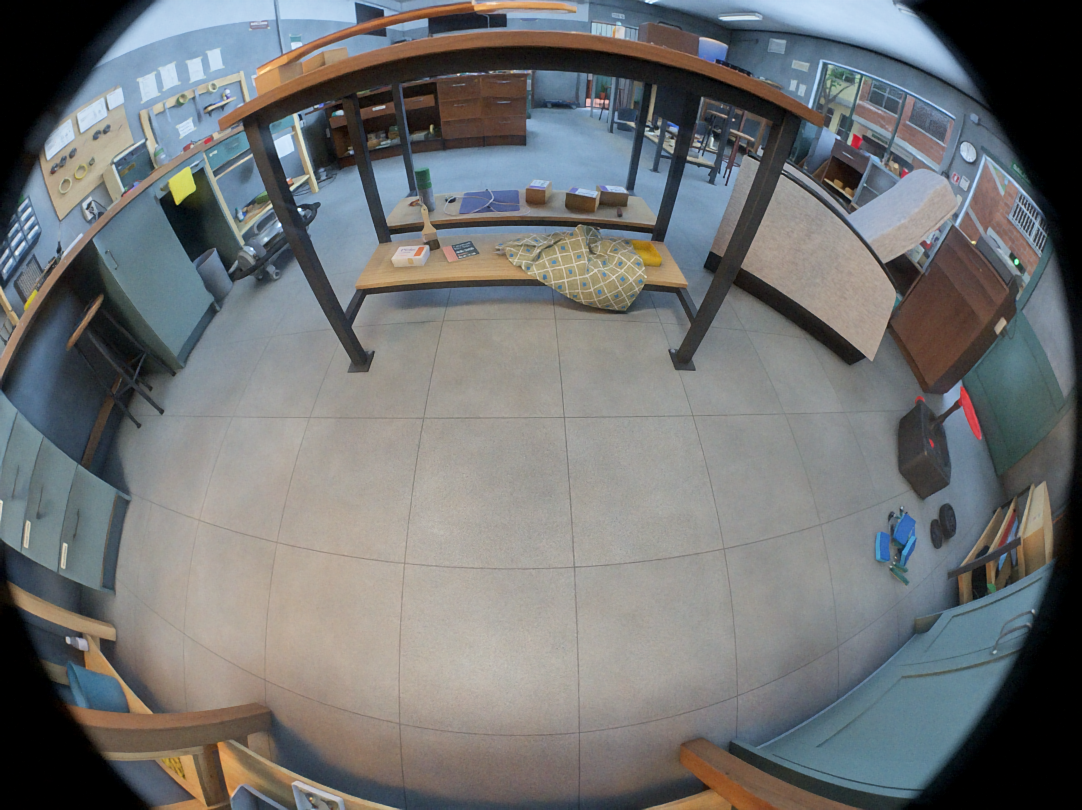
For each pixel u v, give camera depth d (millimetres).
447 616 619
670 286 981
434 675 542
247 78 1033
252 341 1089
